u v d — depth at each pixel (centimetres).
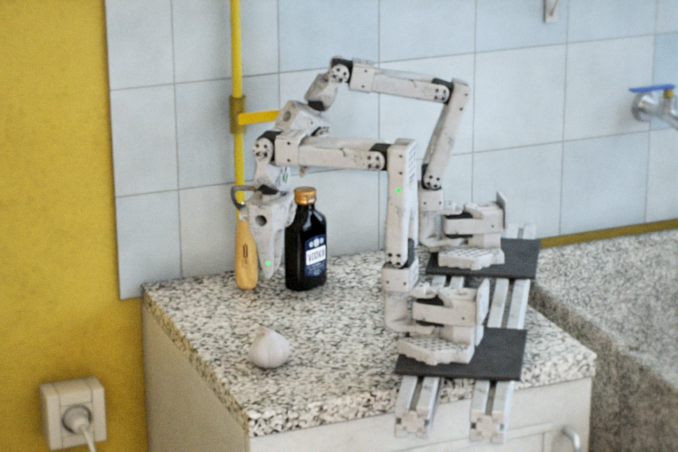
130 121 234.0
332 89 226.8
